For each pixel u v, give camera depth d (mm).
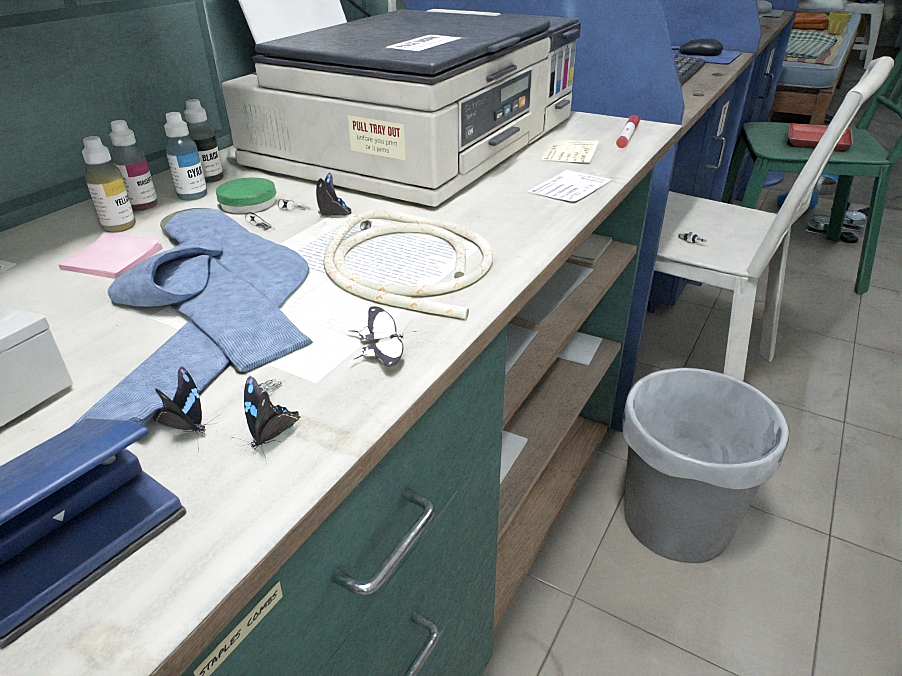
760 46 1885
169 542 411
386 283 682
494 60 860
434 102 759
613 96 1235
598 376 1293
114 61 880
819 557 1312
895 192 2873
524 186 905
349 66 799
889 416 1659
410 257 731
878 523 1380
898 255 2382
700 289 2203
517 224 800
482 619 948
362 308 641
